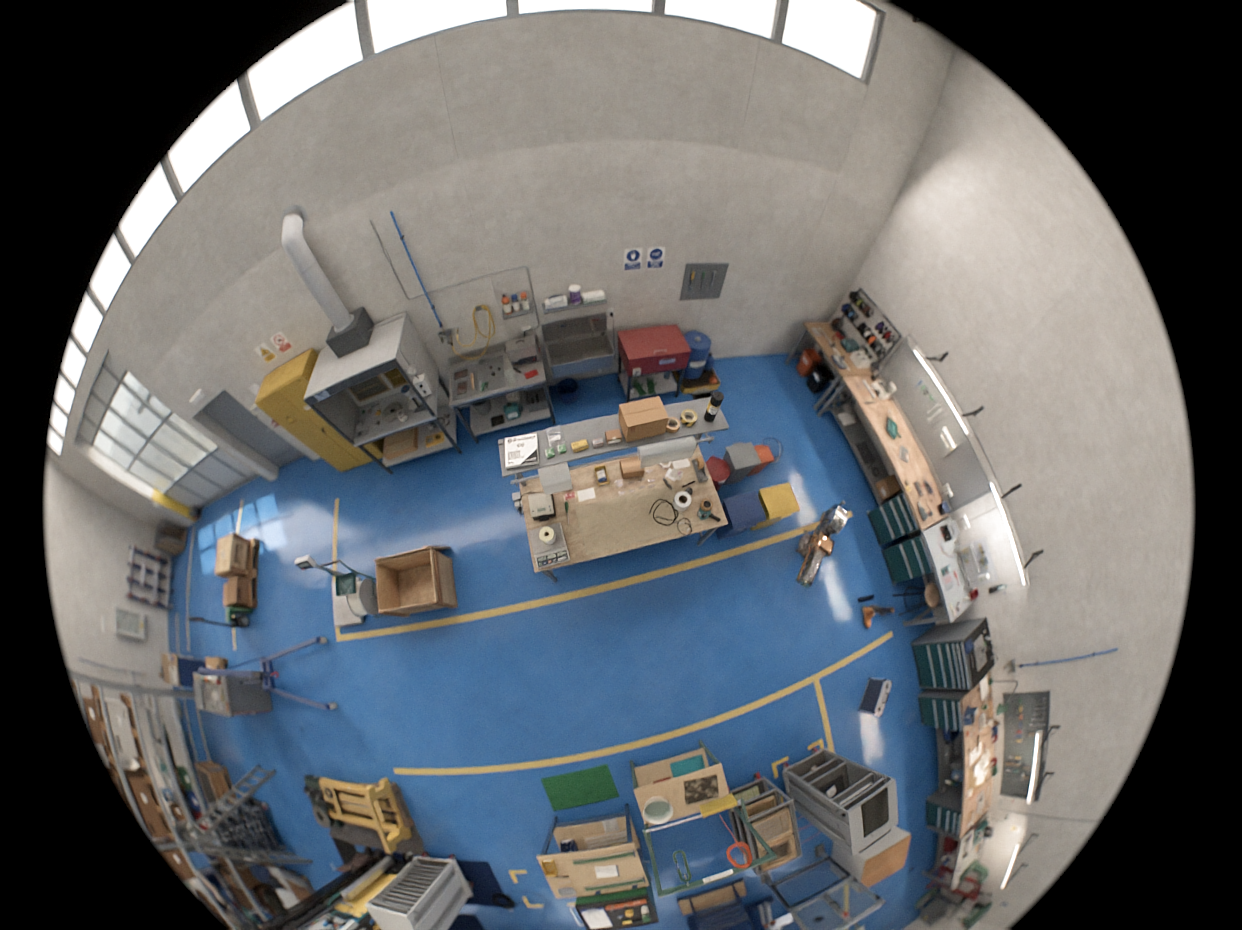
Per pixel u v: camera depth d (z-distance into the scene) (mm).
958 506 2932
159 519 2823
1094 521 980
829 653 3413
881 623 3519
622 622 3561
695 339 4089
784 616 3586
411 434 4033
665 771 2795
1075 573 1227
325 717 2890
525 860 2462
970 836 1341
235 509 3863
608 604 3628
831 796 2242
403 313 2764
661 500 3097
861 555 3850
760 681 3324
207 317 1353
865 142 1498
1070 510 1310
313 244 1611
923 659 3130
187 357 1461
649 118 1566
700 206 2508
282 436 3437
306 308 2137
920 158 1376
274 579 3494
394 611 3130
